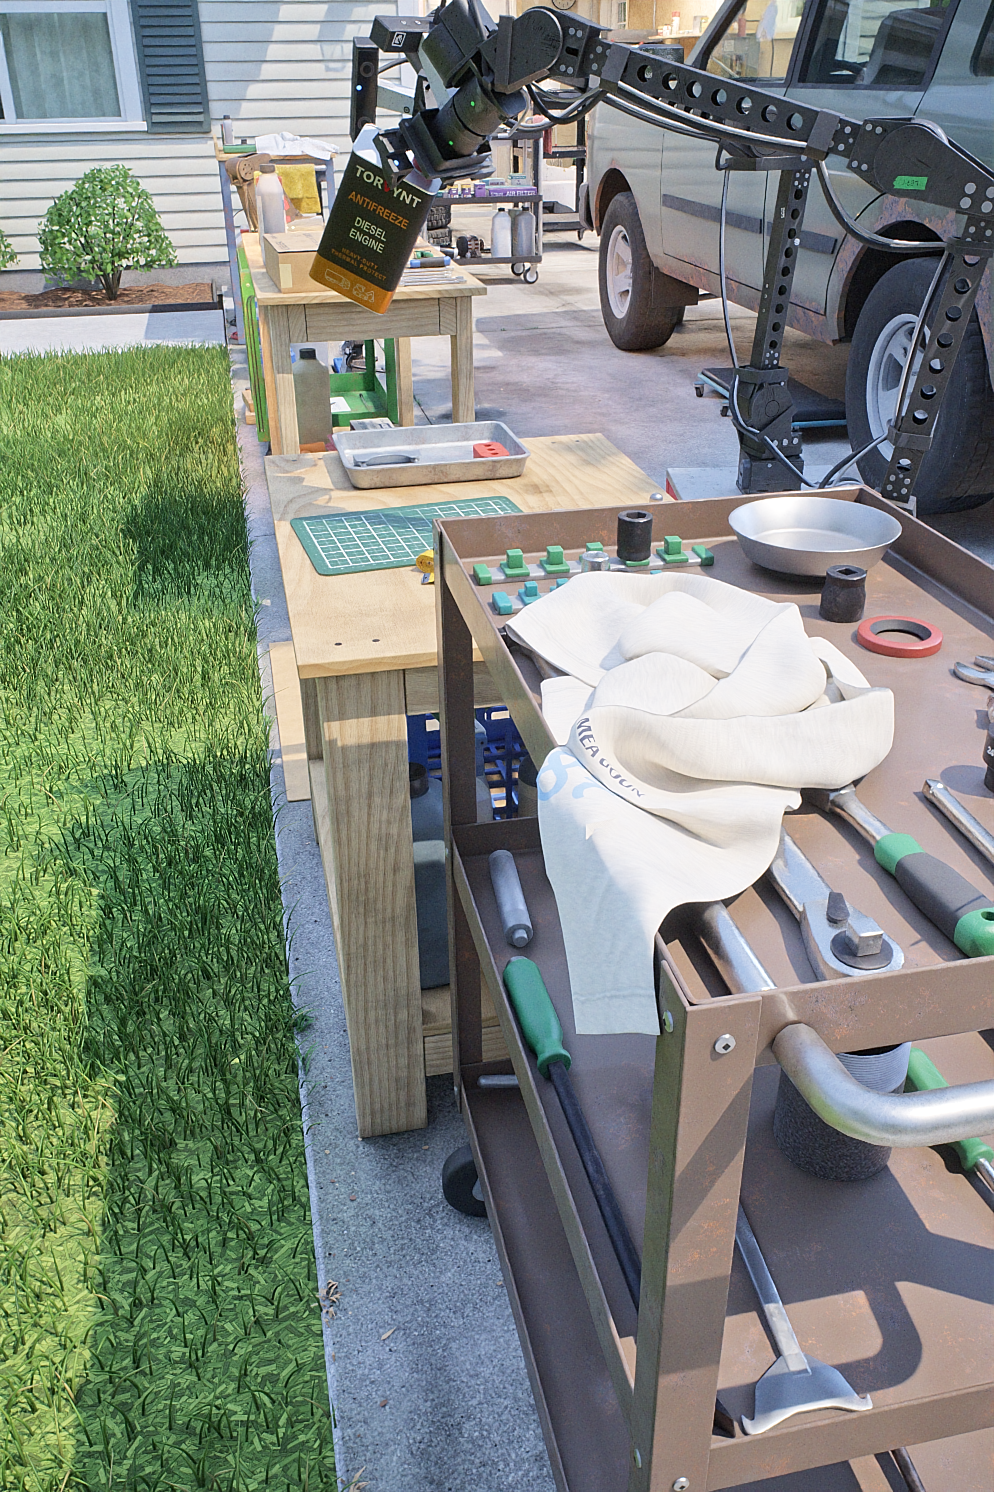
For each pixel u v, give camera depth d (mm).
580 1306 1202
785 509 1160
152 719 2588
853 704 745
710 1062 551
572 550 1161
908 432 1324
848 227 1265
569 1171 929
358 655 1247
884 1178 919
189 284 7874
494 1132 1400
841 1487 1046
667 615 875
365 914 1415
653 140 5094
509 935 1163
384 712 1299
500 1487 1186
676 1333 639
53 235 7308
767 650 818
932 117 3153
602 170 5799
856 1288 837
